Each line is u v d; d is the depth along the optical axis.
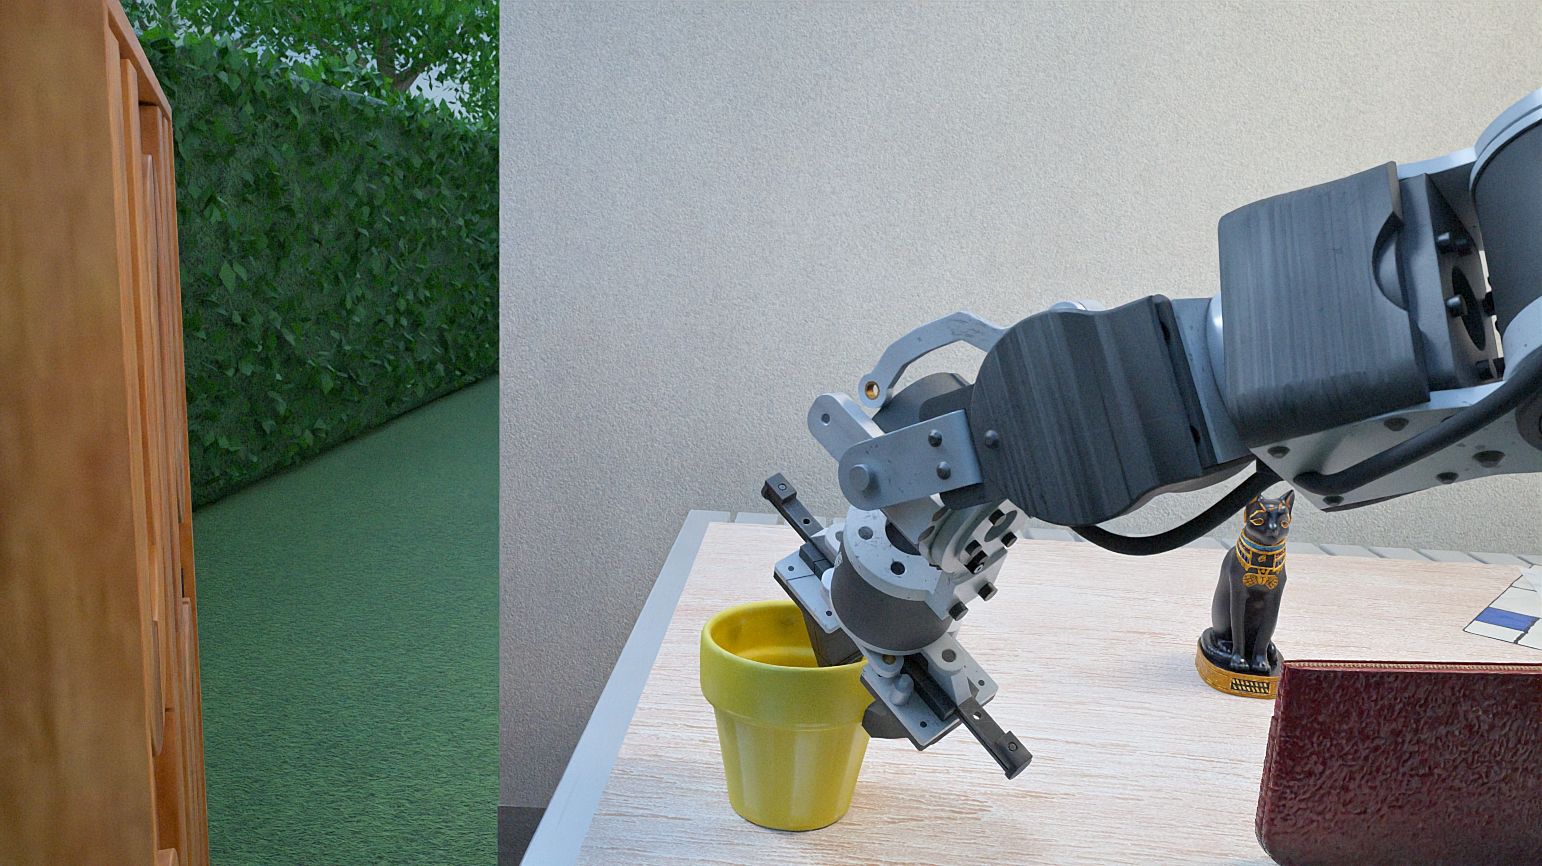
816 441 1.363
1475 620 0.970
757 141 1.302
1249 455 0.339
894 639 0.474
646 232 1.324
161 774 0.873
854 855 0.564
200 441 3.823
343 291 4.847
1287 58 1.269
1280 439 0.301
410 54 9.744
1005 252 1.317
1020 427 0.349
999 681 0.792
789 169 1.307
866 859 0.561
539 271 1.336
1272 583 0.775
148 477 0.728
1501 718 0.554
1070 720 0.733
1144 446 0.323
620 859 0.551
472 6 9.791
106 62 0.503
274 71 4.146
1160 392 0.318
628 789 0.619
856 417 0.405
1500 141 0.289
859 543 0.454
